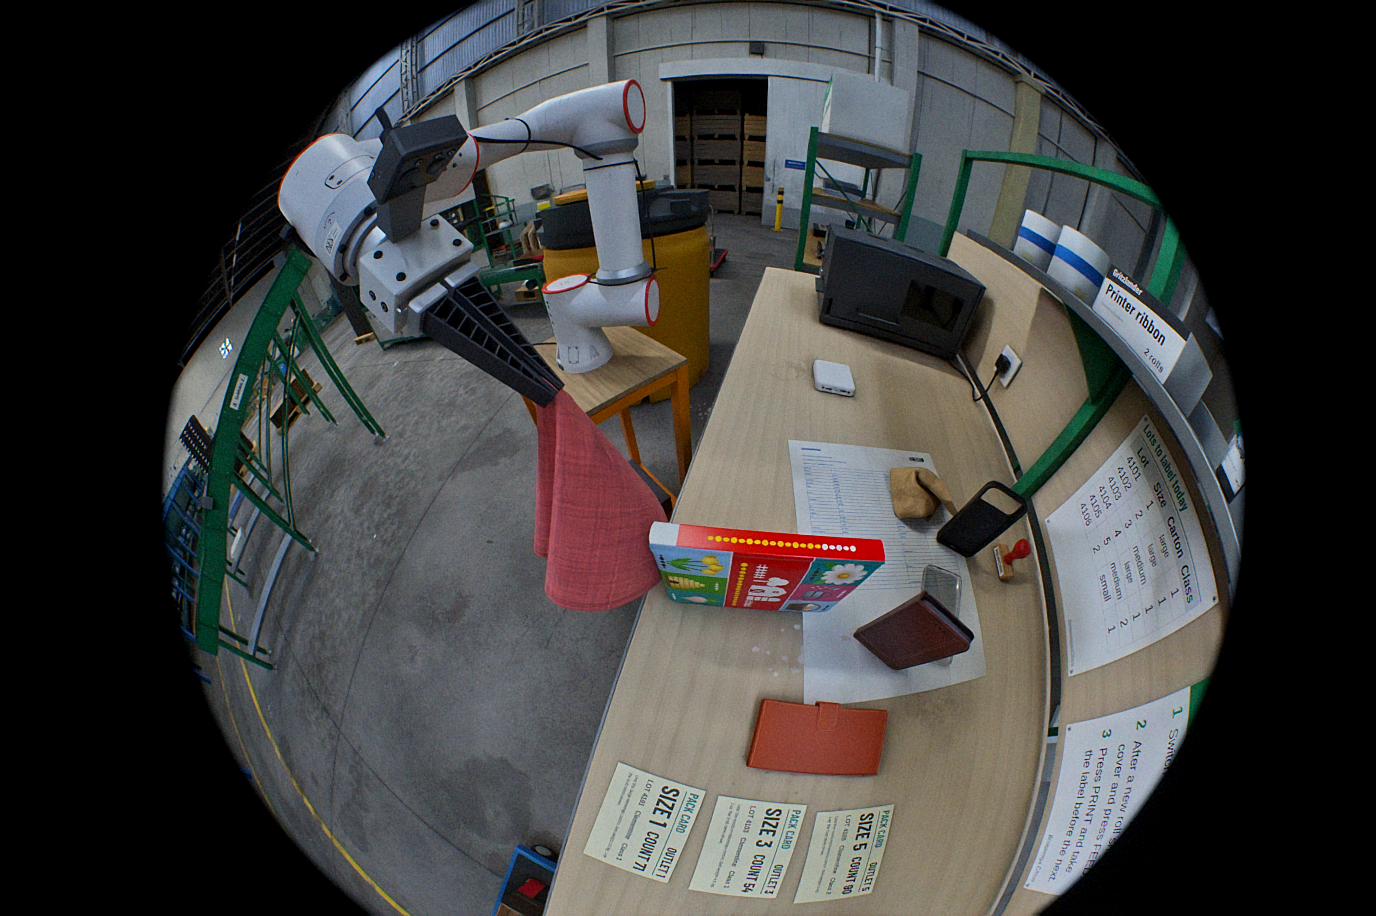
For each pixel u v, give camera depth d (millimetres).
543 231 1137
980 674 314
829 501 489
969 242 627
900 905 119
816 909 147
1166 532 111
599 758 287
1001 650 328
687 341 1757
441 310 137
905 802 230
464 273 138
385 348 3126
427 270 115
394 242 93
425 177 73
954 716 288
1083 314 159
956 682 315
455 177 144
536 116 244
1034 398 450
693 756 294
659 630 383
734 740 305
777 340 763
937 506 478
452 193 164
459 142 65
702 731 312
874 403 629
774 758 277
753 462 534
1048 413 406
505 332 172
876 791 248
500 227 4158
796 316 853
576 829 227
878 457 541
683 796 262
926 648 264
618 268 533
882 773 262
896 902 126
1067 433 336
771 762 275
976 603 378
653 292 621
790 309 881
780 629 382
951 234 721
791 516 476
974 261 625
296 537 1084
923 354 776
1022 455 491
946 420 610
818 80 2457
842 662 352
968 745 258
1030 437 466
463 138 64
